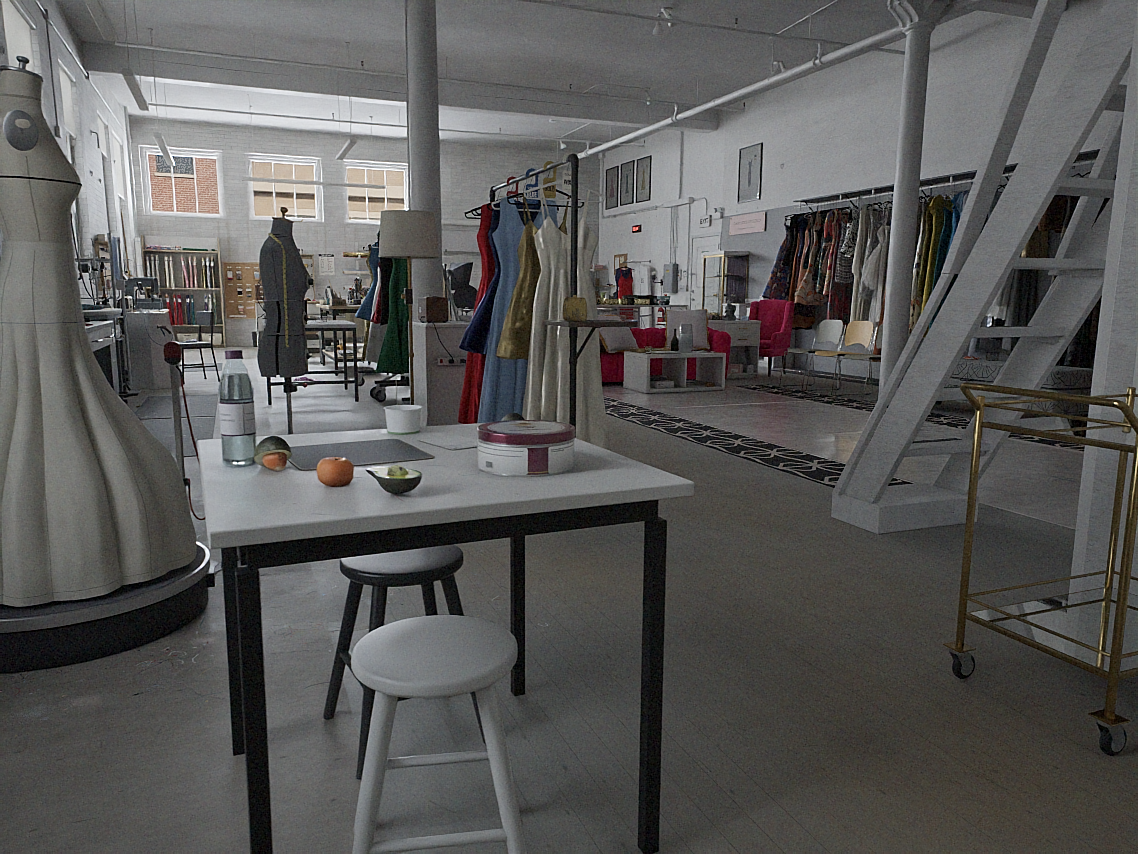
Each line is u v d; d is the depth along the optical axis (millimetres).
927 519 3889
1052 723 2131
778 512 4159
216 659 2457
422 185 6320
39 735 2041
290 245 4297
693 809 1756
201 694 2244
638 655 2497
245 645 1233
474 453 1735
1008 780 1878
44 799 1787
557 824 1703
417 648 1477
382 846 1387
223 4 9238
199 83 11340
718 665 2435
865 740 2035
